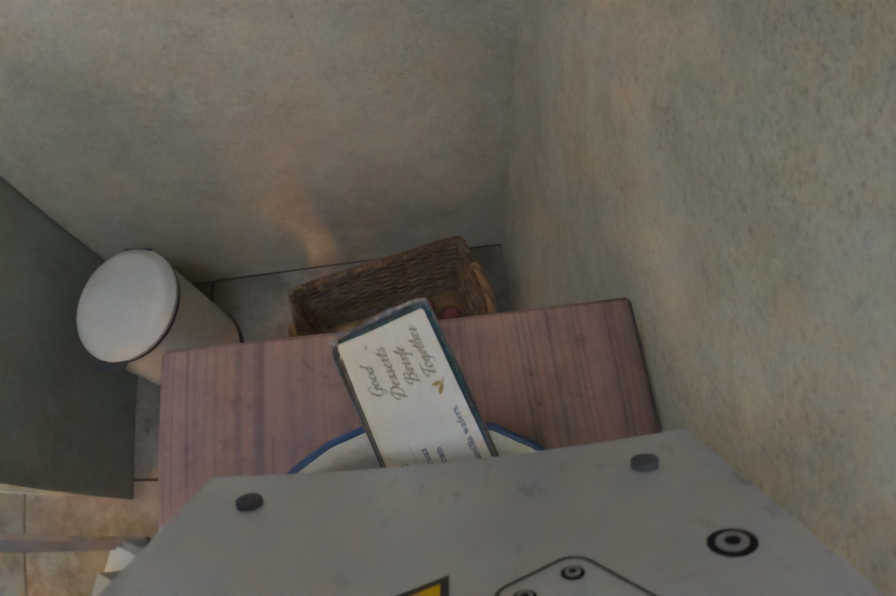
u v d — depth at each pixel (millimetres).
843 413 177
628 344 412
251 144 912
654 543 76
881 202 147
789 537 69
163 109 790
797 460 211
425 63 791
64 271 1036
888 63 129
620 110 392
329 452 321
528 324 422
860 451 167
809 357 199
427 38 743
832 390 184
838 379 180
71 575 1097
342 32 712
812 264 192
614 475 103
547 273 800
